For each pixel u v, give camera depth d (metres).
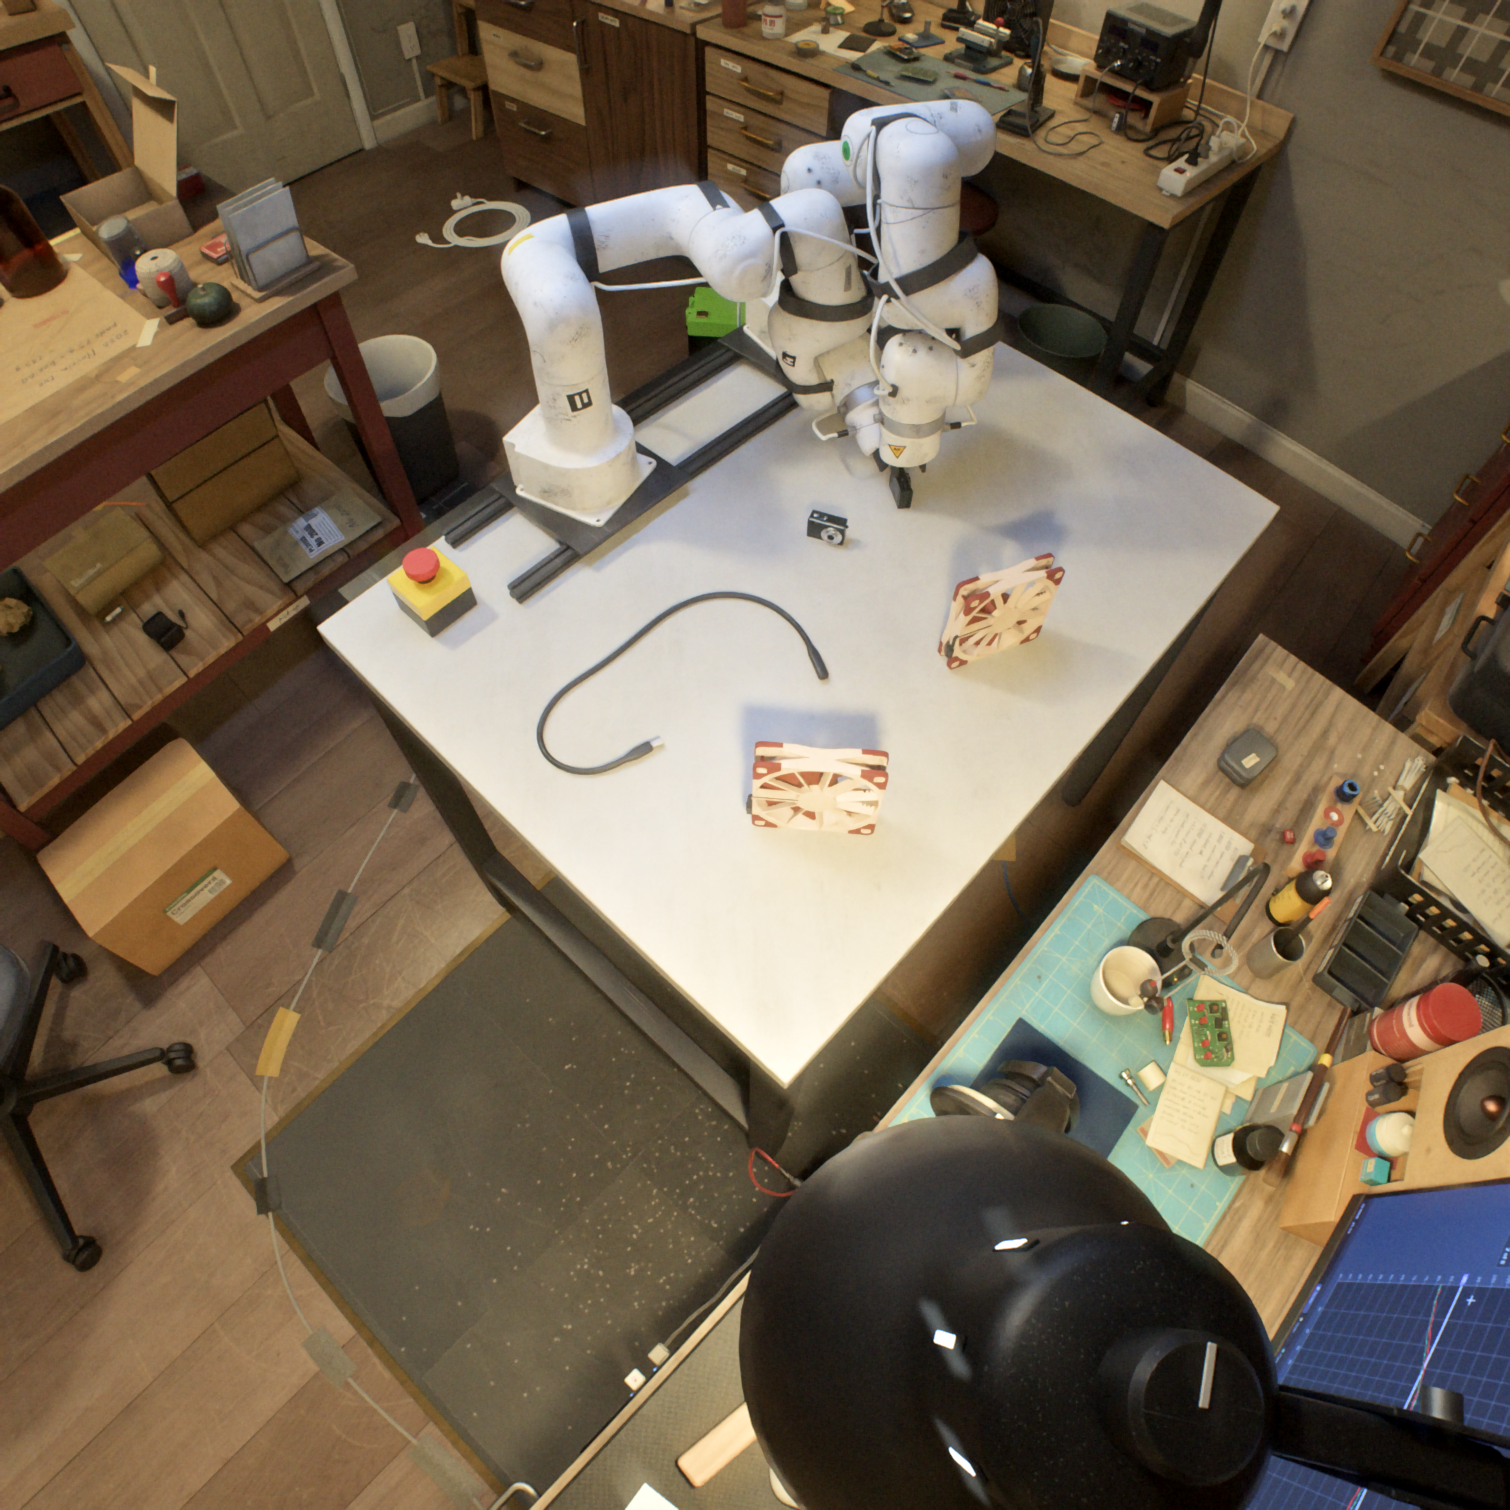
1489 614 1.240
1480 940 0.940
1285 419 2.347
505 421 2.436
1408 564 2.295
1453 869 1.018
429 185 3.094
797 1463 0.205
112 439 1.290
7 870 1.772
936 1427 0.166
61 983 1.662
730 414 1.218
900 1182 0.220
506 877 1.567
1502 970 0.943
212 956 1.705
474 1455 1.324
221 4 2.585
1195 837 1.050
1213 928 1.002
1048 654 1.038
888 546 1.109
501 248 2.868
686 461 1.143
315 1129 1.561
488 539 1.102
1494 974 0.956
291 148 3.037
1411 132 1.692
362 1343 1.396
